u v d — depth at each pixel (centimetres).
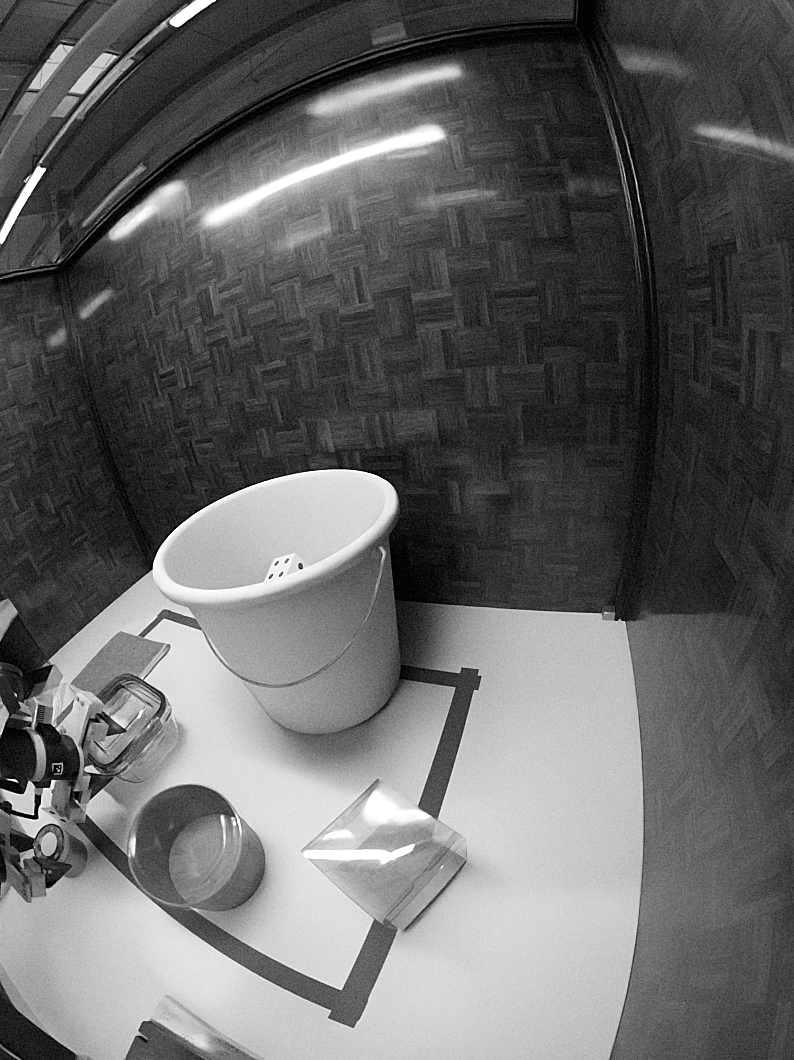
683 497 31.6
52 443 64.7
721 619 22.0
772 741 12.2
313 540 58.2
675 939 11.3
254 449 63.6
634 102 17.3
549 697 45.4
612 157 25.9
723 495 22.8
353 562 33.0
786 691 12.2
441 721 45.5
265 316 50.5
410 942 21.4
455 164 32.5
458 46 21.7
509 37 19.0
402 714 47.5
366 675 42.6
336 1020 13.7
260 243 44.6
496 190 33.1
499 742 41.2
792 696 11.5
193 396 62.4
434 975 18.0
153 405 66.9
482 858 28.7
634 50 10.9
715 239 16.2
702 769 19.4
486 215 35.2
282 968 18.6
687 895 13.4
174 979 14.9
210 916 23.0
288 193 39.5
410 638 60.4
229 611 32.2
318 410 55.9
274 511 55.5
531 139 27.9
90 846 27.6
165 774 40.0
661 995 7.8
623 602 53.0
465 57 22.7
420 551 62.7
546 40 18.0
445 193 35.0
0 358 47.6
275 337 51.9
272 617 32.9
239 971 17.6
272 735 46.3
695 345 24.9
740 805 12.8
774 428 15.0
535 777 35.9
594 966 15.2
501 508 54.2
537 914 21.9
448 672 52.8
